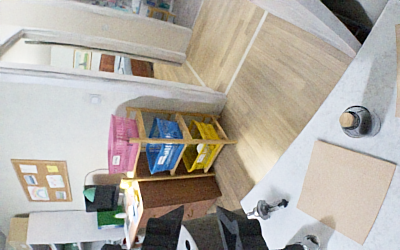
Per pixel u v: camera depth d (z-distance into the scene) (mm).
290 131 1173
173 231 148
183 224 822
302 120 1102
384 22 200
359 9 581
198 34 2338
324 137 286
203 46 2209
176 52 2554
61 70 1155
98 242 2570
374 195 206
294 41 1161
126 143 1232
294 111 1156
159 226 138
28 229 1633
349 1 573
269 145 1315
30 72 1008
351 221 227
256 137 1429
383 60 206
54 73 1099
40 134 1288
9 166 1334
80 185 1827
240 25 1646
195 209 1683
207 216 946
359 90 239
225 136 1612
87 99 1278
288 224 326
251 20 1522
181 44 2556
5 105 1032
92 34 2040
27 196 1619
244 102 1567
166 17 3048
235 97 1669
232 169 1641
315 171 289
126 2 4412
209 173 1809
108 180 1930
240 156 1567
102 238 1962
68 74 1149
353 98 247
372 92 222
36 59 3358
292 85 1175
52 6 1656
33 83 1031
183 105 1640
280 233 338
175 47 2554
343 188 246
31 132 1244
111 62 5266
